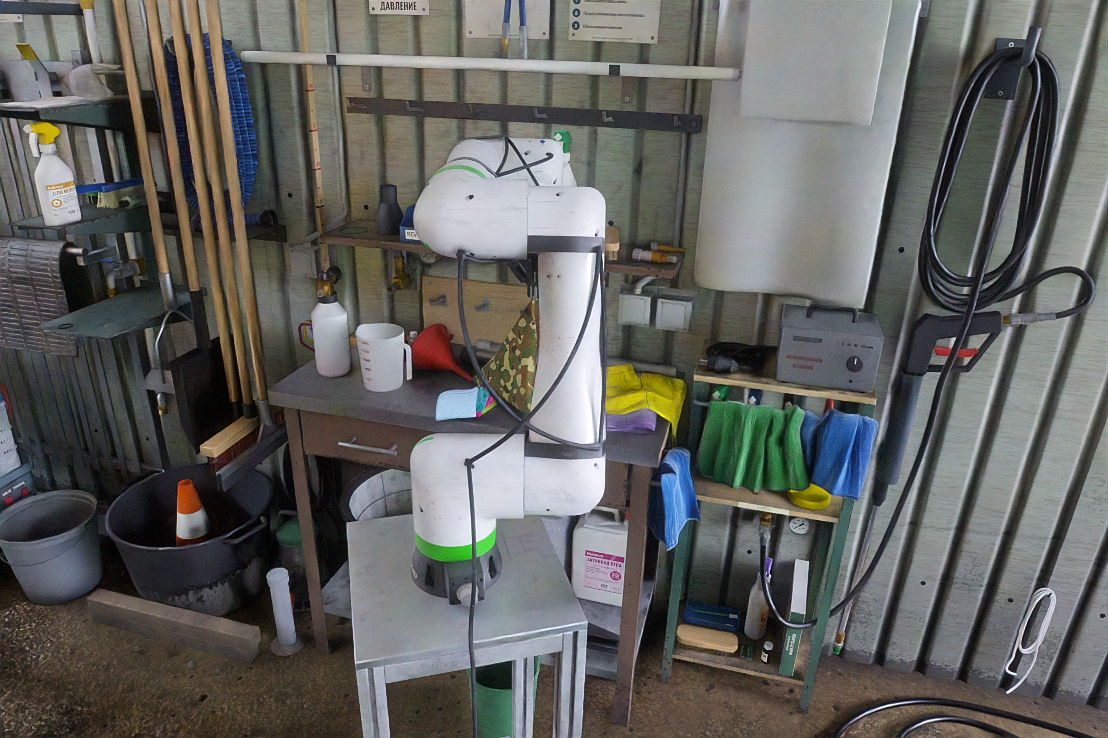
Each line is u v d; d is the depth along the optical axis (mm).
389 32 1892
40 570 2270
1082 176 1607
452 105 1912
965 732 1999
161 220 2071
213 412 2179
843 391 1699
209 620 2171
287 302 2298
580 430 1176
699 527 2195
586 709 2047
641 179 1870
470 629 1163
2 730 1913
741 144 1671
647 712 2044
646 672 2174
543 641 1192
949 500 1962
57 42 2171
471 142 1497
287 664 2161
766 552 2172
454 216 1130
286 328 2329
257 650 2182
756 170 1685
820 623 1926
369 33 1913
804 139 1644
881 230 1769
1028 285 1700
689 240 1889
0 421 2383
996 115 1609
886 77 1548
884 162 1603
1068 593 1969
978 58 1579
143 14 1983
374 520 1431
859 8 1423
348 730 1965
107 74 1976
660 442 1669
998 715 2044
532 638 1181
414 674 1147
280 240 2202
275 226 2152
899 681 2161
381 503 2291
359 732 1961
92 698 2022
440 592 1238
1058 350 1757
